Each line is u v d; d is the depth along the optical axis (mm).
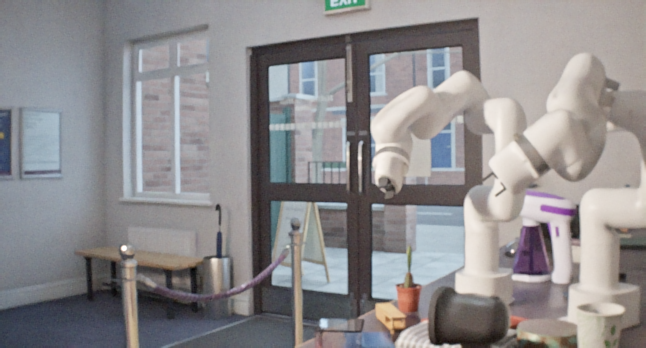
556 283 1596
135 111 5708
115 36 5695
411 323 1266
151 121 6263
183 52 6660
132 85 5725
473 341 746
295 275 2788
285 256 2714
